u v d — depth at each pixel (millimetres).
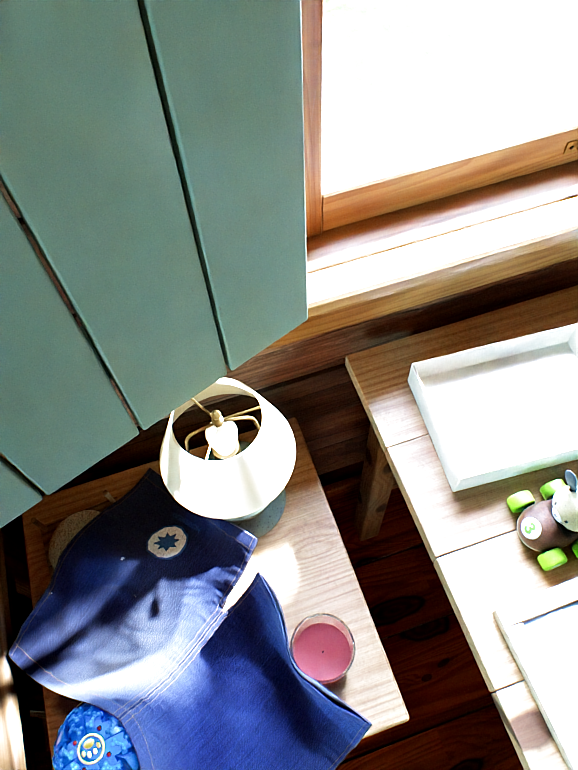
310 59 588
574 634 702
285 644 766
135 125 393
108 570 857
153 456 1058
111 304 491
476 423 841
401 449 831
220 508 735
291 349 928
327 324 847
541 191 816
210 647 840
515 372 877
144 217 451
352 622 851
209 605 862
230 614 854
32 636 830
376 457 1070
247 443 881
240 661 827
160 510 924
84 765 684
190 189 462
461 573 750
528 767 655
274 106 456
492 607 730
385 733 1308
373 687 811
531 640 701
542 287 996
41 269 424
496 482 803
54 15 318
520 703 681
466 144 773
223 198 489
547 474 805
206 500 729
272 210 538
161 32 361
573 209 798
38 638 831
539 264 891
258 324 653
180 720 772
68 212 406
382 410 860
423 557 1481
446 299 954
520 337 855
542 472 807
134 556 856
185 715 782
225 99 424
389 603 1434
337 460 1345
